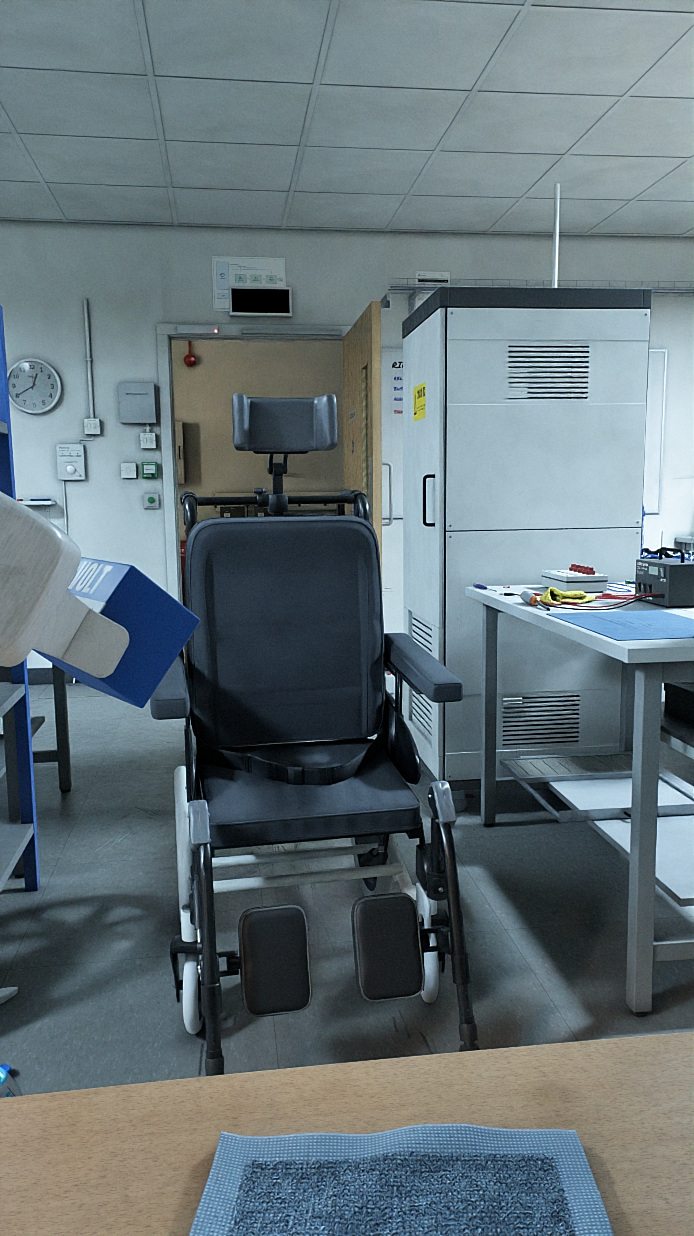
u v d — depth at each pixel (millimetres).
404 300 5349
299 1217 312
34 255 5052
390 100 3526
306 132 3817
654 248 5502
